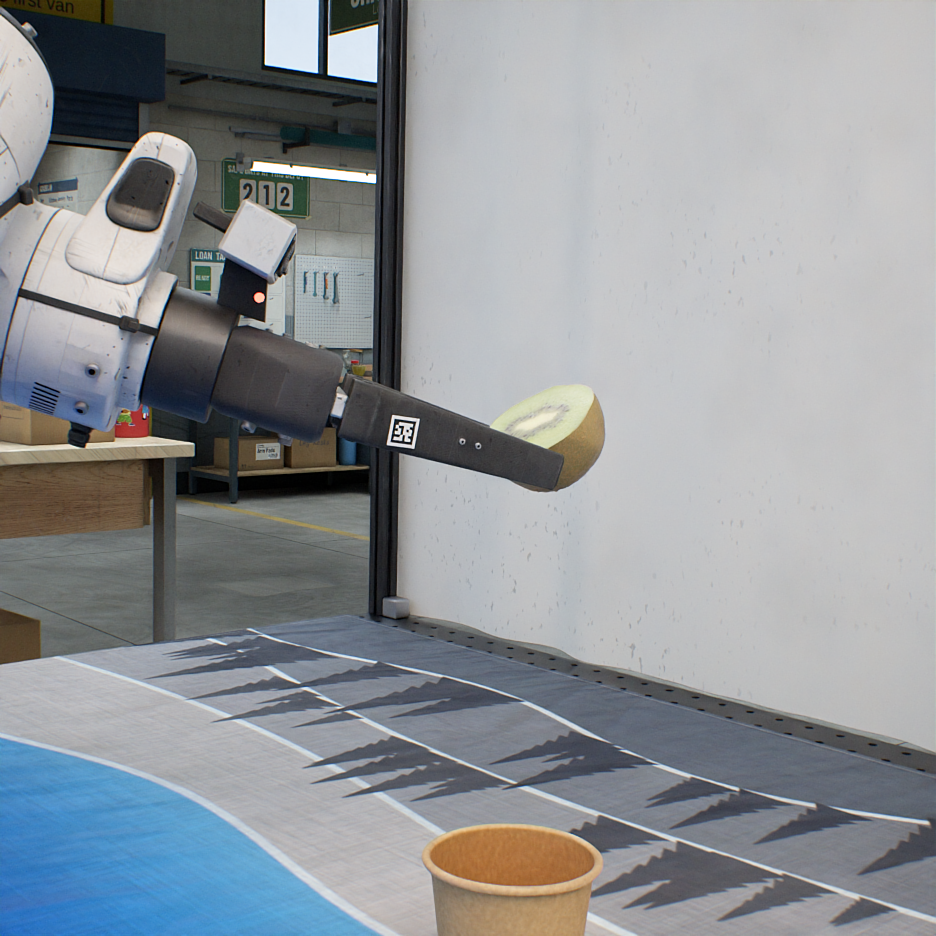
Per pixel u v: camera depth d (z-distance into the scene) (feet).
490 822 2.585
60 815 2.570
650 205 3.655
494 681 3.615
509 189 4.028
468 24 4.157
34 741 3.014
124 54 28.166
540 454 2.042
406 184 4.362
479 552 4.228
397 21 4.267
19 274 1.900
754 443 3.438
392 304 4.349
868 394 3.203
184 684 3.514
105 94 28.261
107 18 29.115
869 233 3.181
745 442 3.456
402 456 4.436
